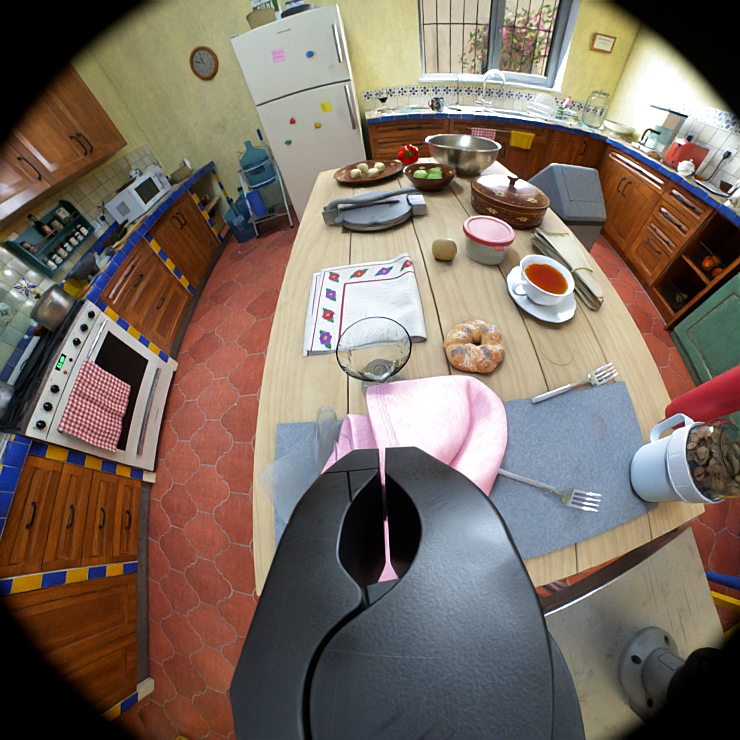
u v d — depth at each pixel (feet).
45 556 1.372
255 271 6.297
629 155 3.208
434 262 1.566
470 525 0.195
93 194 3.136
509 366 1.180
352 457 0.355
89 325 2.644
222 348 5.188
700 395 0.575
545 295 1.145
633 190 3.571
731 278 2.077
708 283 2.467
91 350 2.602
